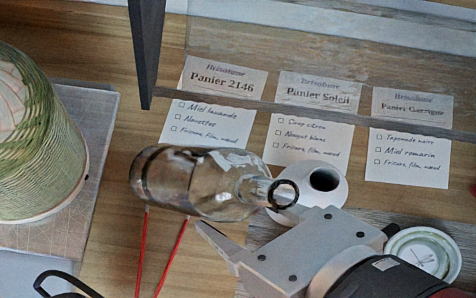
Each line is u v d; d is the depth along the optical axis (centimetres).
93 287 84.4
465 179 85.8
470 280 83.8
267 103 61.9
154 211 85.6
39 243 74.7
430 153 86.2
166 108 87.6
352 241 50.7
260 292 51.8
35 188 61.8
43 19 85.0
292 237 52.2
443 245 83.1
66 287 77.6
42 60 88.7
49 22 85.7
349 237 51.1
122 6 81.7
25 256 76.5
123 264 84.7
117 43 88.9
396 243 83.2
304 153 86.3
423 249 83.5
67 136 61.9
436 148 86.2
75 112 76.8
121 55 88.7
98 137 76.3
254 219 85.2
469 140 63.2
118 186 86.2
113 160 86.6
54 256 74.6
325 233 51.8
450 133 62.1
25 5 81.5
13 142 51.9
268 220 85.2
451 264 82.6
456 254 82.1
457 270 81.6
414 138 86.5
